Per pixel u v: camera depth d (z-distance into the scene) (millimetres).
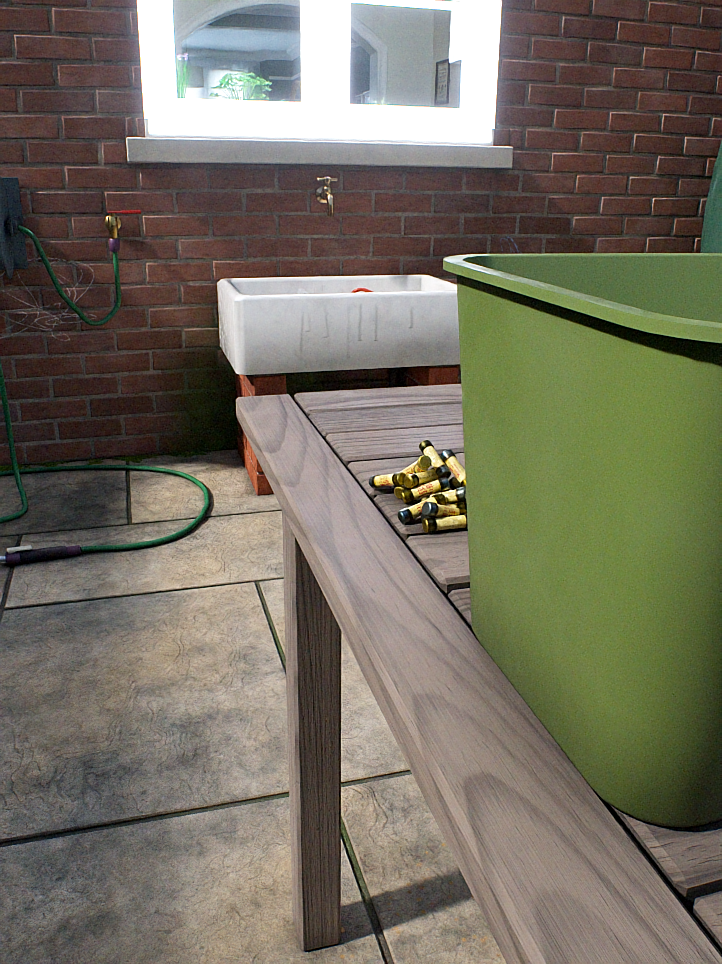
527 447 324
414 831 1266
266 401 857
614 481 264
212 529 2329
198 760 1411
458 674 395
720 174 2861
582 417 278
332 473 655
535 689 353
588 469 280
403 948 1069
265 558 2160
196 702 1567
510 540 354
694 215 3203
